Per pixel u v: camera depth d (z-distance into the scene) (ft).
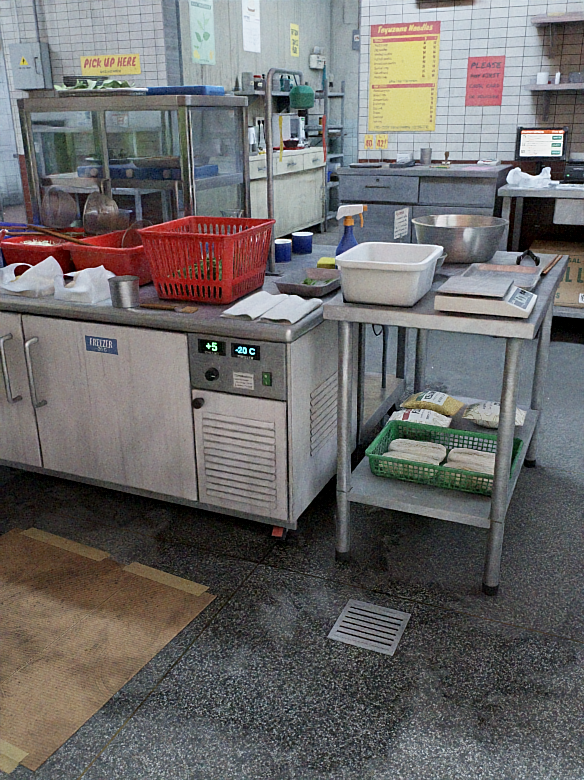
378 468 6.728
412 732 4.915
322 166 24.320
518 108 13.734
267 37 22.843
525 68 13.468
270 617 6.051
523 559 6.786
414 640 5.767
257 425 6.442
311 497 7.080
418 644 5.723
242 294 6.935
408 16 13.970
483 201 12.960
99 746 4.839
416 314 5.621
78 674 5.445
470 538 7.130
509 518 7.470
